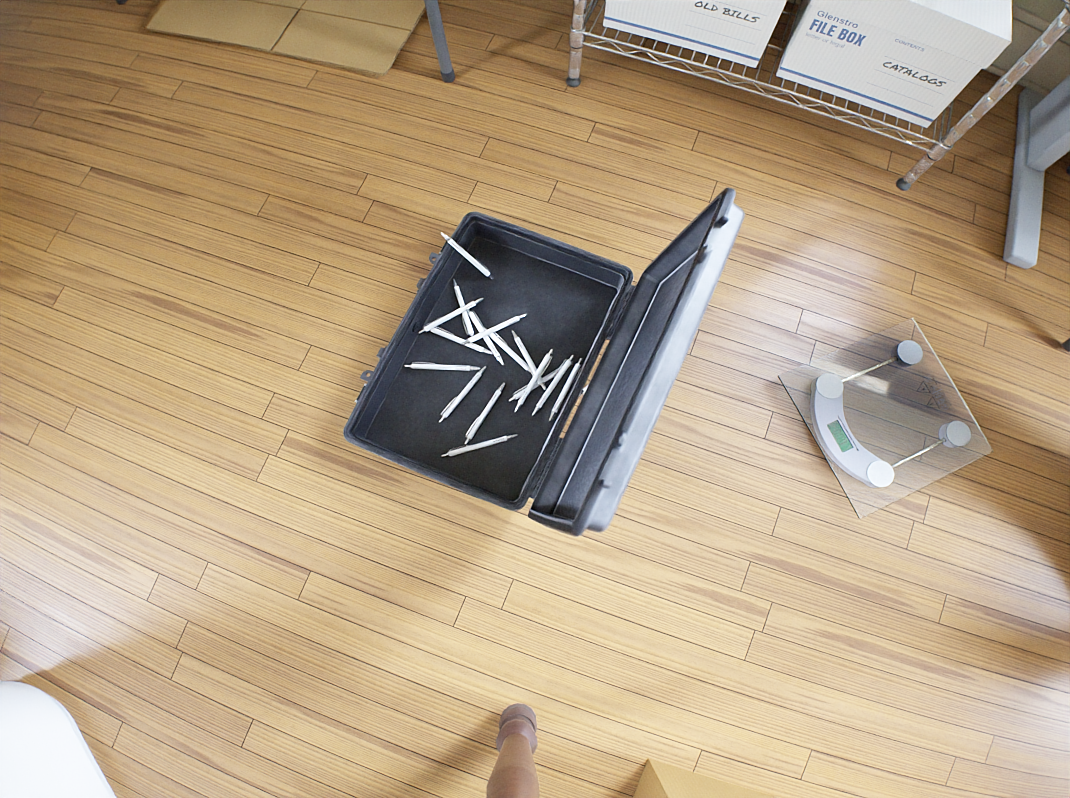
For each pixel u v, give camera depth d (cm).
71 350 114.3
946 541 102.5
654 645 99.5
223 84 129.6
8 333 115.6
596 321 112.9
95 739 96.1
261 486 107.1
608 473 65.7
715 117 124.8
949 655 97.6
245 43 129.4
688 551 103.2
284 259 118.2
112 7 137.7
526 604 101.5
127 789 94.0
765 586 101.5
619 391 93.7
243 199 121.8
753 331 112.8
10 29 138.1
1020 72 83.3
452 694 98.1
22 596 102.5
